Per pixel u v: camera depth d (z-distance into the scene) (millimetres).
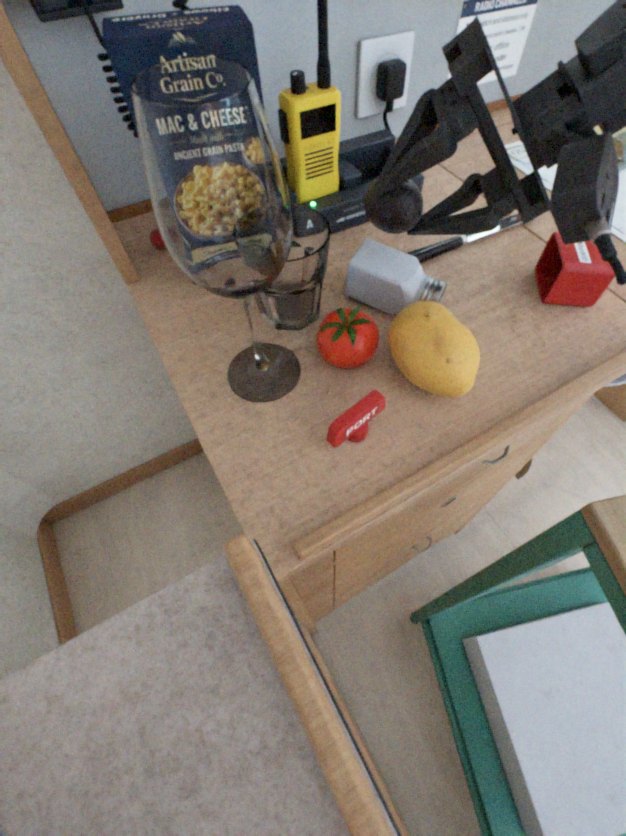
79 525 1111
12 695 170
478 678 782
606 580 291
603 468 1211
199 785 155
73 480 1034
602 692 712
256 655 178
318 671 177
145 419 1003
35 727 164
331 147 435
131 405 943
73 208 586
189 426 1117
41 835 148
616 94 245
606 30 233
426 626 872
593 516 291
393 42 510
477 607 875
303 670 157
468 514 875
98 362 807
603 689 714
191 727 165
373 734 879
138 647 179
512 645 749
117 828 149
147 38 272
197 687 172
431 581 1043
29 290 639
